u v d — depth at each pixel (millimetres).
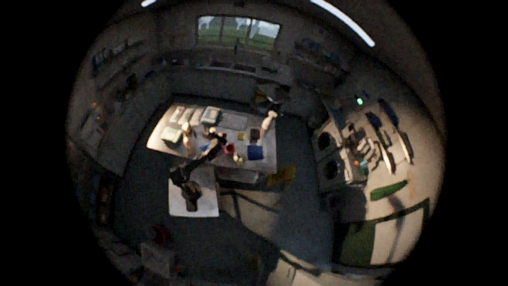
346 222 1298
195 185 888
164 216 1092
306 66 2235
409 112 511
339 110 2250
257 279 723
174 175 522
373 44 549
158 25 1000
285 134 2568
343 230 1264
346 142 1617
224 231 1264
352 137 1763
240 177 1618
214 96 2562
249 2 1048
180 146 946
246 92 2454
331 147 1916
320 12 782
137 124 1439
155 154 1576
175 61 1793
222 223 1331
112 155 782
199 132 1082
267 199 1698
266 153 1134
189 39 1657
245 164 1020
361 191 1360
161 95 2054
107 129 644
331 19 830
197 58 2131
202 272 711
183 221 1168
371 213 937
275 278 526
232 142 1113
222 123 1206
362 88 1581
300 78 2343
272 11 1218
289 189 1870
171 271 431
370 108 1419
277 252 794
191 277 566
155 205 1125
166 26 1129
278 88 1939
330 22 991
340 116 2074
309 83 2401
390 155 837
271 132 1300
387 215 552
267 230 1398
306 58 1916
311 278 261
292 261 533
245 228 1361
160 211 1109
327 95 2530
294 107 2712
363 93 1569
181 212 717
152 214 1015
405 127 624
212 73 2037
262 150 1127
